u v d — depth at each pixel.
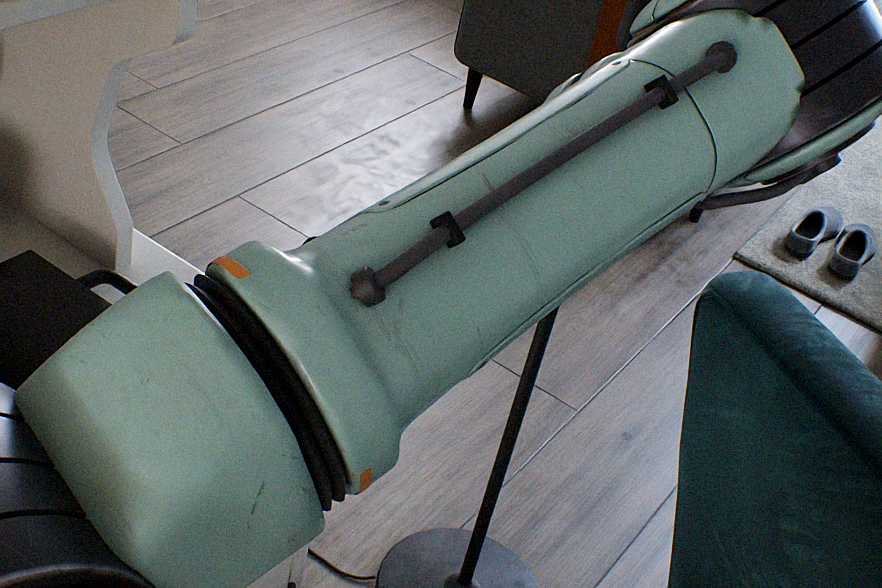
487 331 0.407
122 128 2.882
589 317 2.613
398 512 2.023
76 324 1.005
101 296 1.108
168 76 3.147
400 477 2.093
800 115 0.491
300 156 2.940
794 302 1.165
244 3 3.631
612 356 2.512
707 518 1.223
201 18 3.482
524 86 3.134
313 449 0.368
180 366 0.356
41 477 0.351
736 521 1.157
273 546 0.381
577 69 3.016
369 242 0.393
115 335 0.373
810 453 1.038
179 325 0.364
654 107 0.452
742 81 0.471
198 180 2.758
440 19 3.830
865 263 3.034
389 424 0.380
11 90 1.122
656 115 0.451
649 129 0.449
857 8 0.497
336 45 3.513
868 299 2.886
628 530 2.096
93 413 0.364
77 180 1.117
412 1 3.909
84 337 0.381
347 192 2.844
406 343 0.384
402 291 0.387
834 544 1.013
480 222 0.408
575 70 3.020
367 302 0.377
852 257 3.012
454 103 3.351
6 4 0.808
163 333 0.365
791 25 0.486
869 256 3.020
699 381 1.212
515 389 2.357
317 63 3.388
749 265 2.935
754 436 1.112
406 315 0.386
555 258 0.422
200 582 0.370
